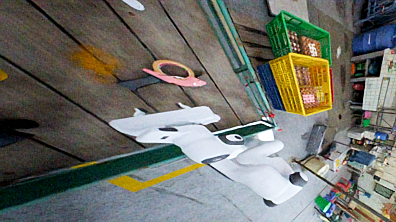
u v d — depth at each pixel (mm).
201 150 328
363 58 2189
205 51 527
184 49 482
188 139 329
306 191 2807
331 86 1578
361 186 5858
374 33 1927
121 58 392
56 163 370
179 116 363
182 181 1014
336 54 1982
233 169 435
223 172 416
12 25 282
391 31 1788
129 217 856
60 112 350
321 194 3620
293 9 1152
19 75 301
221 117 651
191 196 1100
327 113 2378
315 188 3139
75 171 381
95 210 741
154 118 332
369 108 2624
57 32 316
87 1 330
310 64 1070
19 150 328
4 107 301
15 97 306
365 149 3689
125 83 392
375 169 4464
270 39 1049
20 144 327
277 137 1628
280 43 1006
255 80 537
